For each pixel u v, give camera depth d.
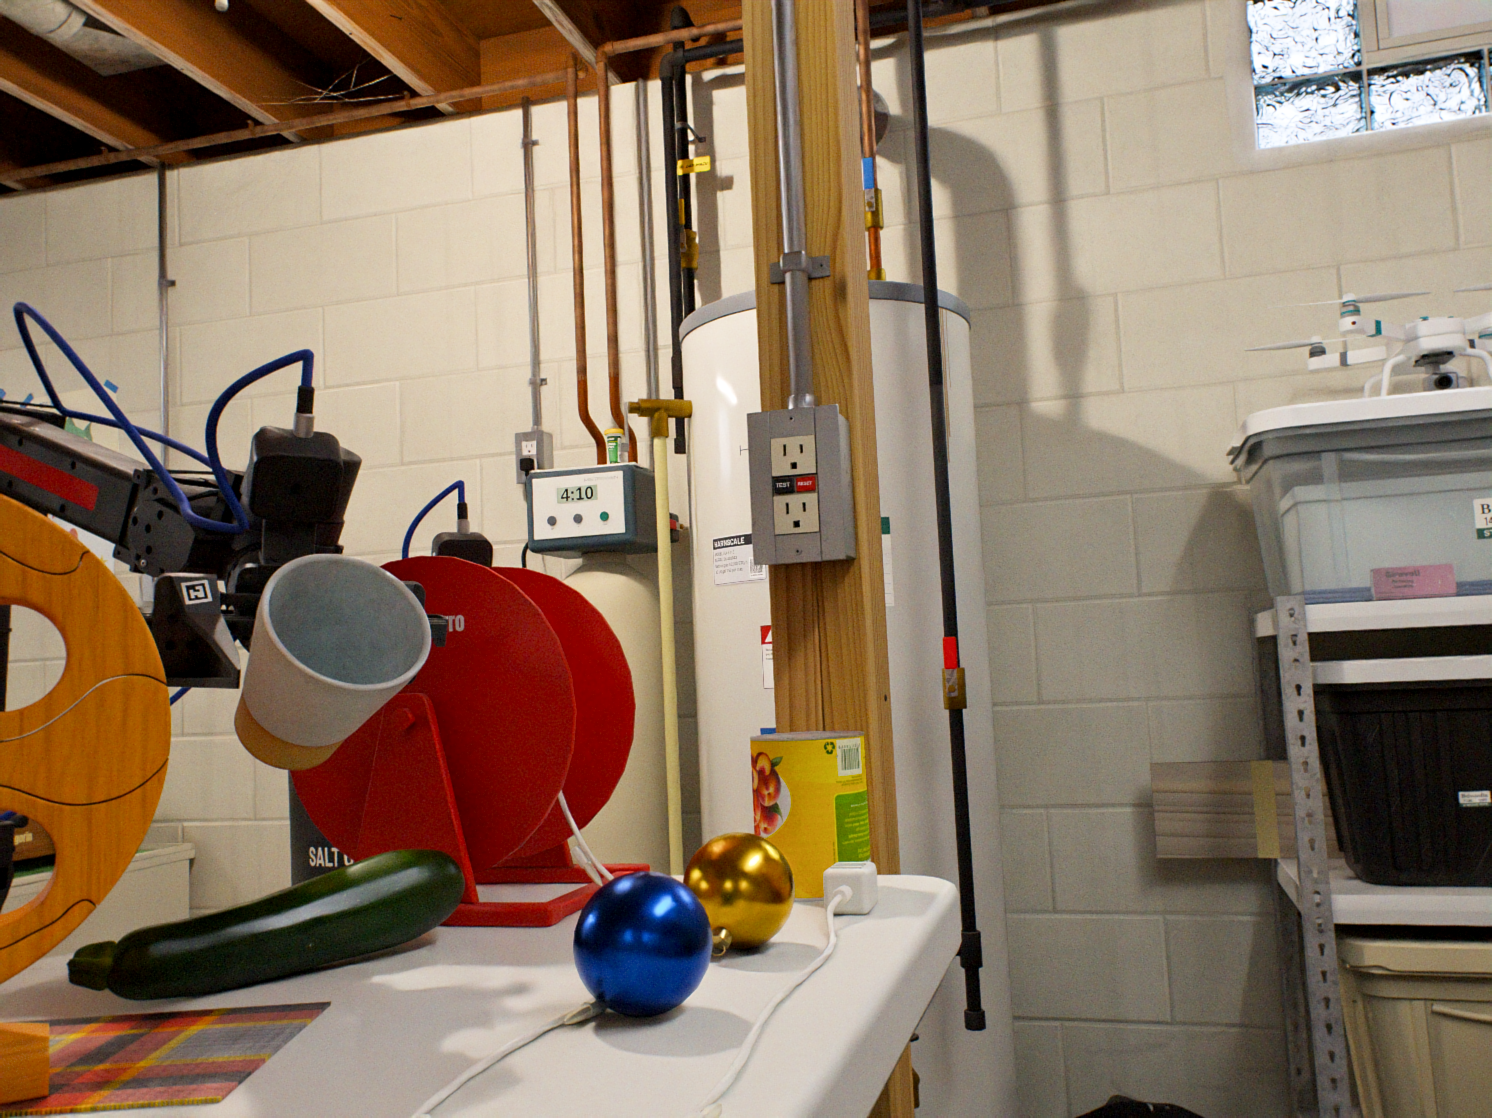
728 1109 0.418
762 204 0.999
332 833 0.822
